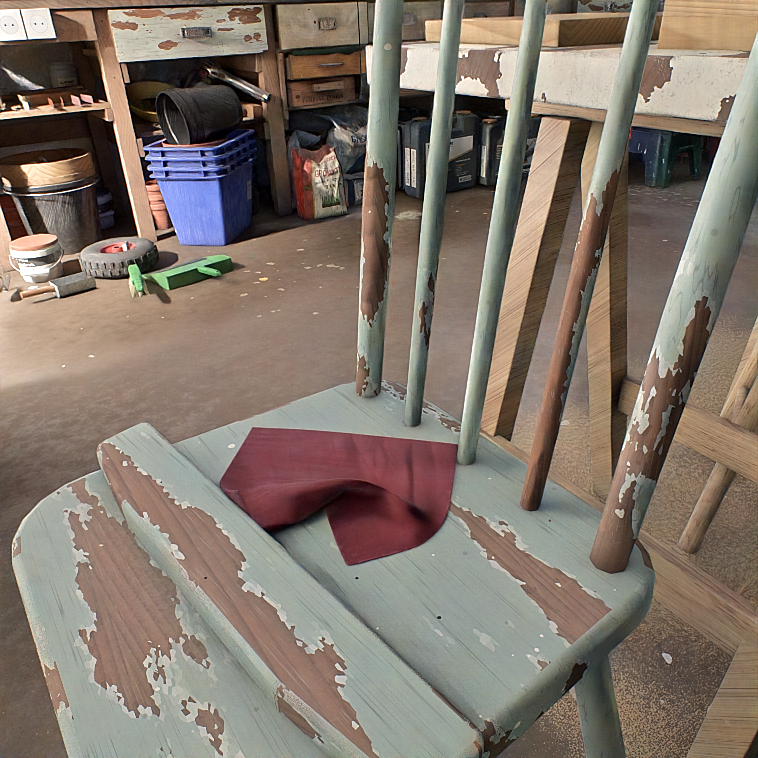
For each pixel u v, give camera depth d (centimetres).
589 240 39.2
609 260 85.2
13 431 141.0
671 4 45.9
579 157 74.2
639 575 42.3
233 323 186.4
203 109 228.6
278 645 35.7
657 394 36.8
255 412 144.2
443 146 48.5
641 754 75.9
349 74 275.3
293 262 230.3
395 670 34.1
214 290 209.4
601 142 37.4
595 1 330.9
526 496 47.7
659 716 79.8
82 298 207.4
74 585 43.3
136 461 51.0
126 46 223.3
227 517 45.0
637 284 201.1
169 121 241.6
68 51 263.4
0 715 83.1
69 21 211.6
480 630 39.0
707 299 33.8
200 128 228.9
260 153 325.3
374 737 31.0
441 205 50.4
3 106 225.0
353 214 281.9
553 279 207.3
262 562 41.1
